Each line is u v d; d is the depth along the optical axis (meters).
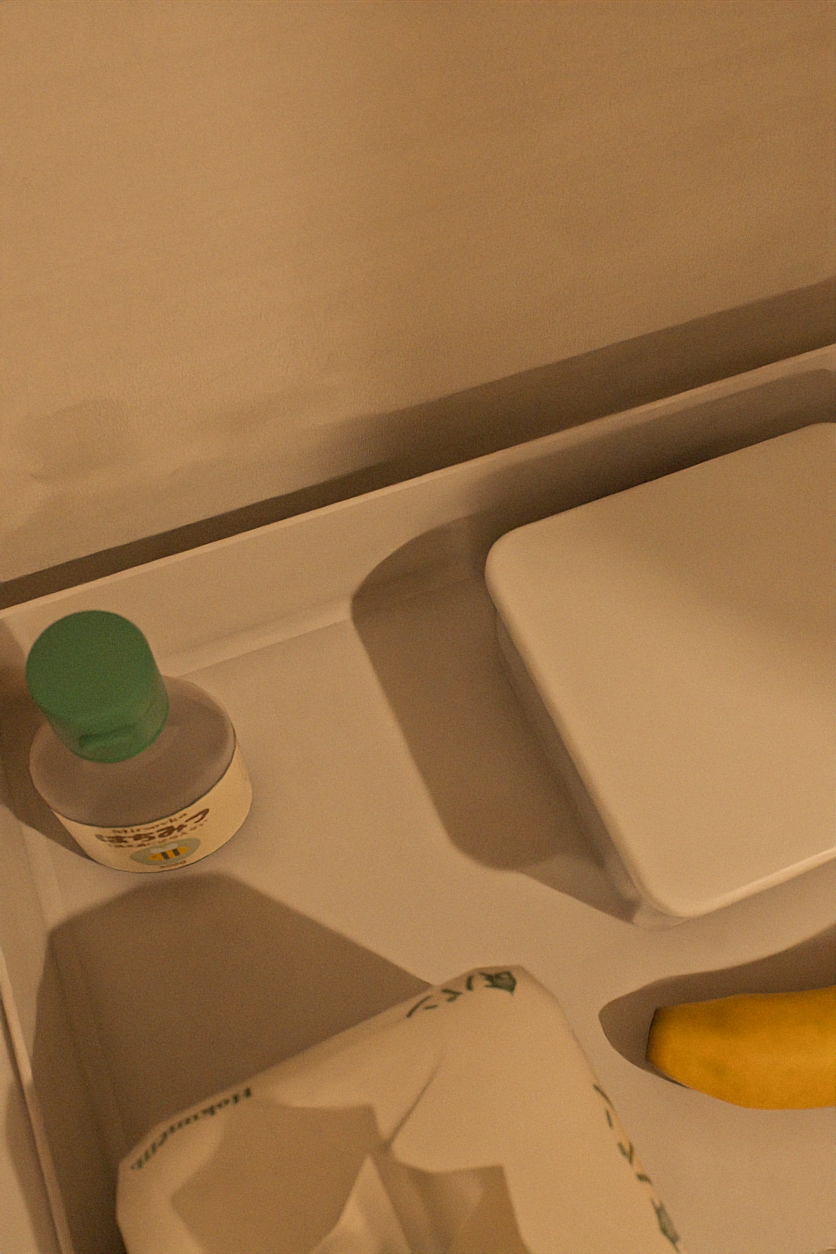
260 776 0.453
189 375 0.394
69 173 0.310
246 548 0.425
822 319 0.517
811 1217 0.389
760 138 0.400
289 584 0.457
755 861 0.372
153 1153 0.292
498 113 0.347
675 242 0.431
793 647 0.406
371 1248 0.257
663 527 0.426
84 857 0.438
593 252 0.419
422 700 0.468
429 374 0.444
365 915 0.430
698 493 0.433
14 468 0.401
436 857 0.440
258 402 0.420
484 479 0.447
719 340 0.500
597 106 0.360
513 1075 0.294
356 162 0.343
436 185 0.363
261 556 0.433
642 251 0.429
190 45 0.292
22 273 0.332
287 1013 0.414
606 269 0.430
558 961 0.424
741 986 0.422
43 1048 0.362
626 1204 0.284
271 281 0.371
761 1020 0.387
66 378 0.374
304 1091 0.294
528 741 0.461
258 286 0.371
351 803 0.449
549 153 0.369
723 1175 0.394
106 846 0.398
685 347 0.495
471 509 0.461
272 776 0.453
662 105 0.370
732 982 0.422
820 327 0.522
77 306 0.350
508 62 0.333
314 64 0.310
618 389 0.503
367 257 0.378
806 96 0.391
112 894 0.432
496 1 0.314
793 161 0.417
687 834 0.376
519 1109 0.290
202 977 0.419
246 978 0.419
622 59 0.348
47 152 0.302
